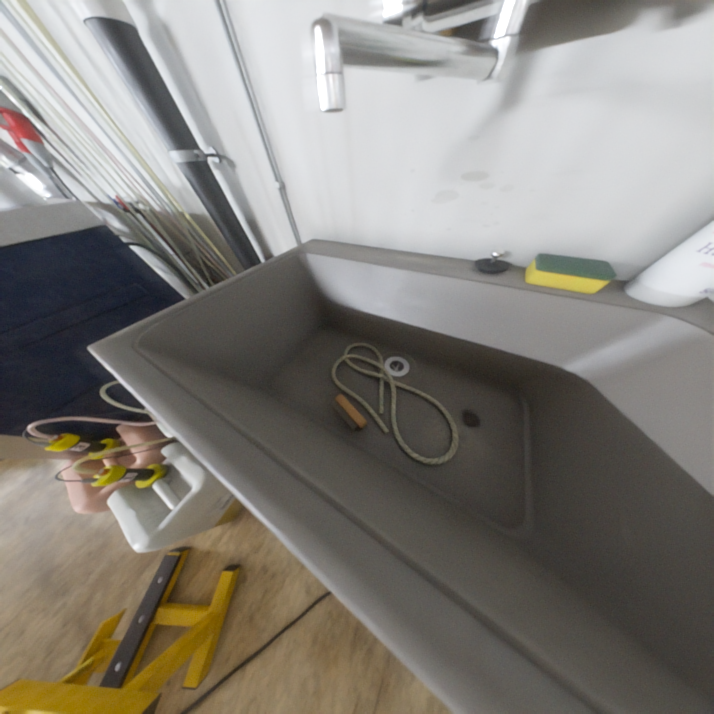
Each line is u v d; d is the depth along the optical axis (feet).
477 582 0.360
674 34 0.524
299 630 1.875
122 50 0.995
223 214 1.650
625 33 0.550
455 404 1.265
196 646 1.644
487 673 0.262
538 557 0.719
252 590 2.066
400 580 0.322
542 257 0.938
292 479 0.432
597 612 0.514
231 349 1.221
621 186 0.746
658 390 0.716
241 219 1.967
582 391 0.967
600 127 0.675
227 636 1.874
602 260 0.882
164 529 1.602
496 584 0.388
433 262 1.196
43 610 2.048
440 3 0.539
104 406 2.100
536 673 0.260
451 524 0.612
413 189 1.074
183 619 1.893
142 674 1.325
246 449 0.482
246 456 0.471
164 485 1.809
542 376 1.153
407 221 1.217
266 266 1.301
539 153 0.779
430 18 0.568
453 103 0.786
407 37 0.440
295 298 1.560
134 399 2.310
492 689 0.254
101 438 2.184
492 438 1.108
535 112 0.713
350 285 1.449
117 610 2.021
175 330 0.959
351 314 1.649
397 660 1.737
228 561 2.225
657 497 0.588
